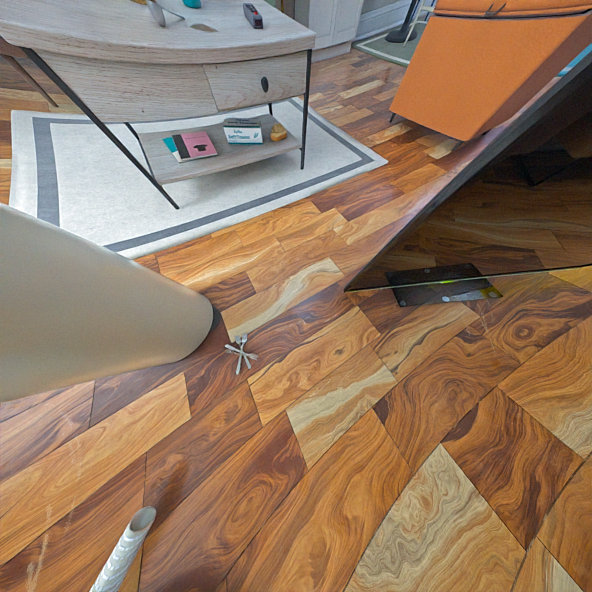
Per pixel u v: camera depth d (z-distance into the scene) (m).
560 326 0.594
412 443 0.438
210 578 0.360
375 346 0.544
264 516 0.383
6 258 0.198
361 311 0.603
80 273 0.242
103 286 0.262
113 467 0.422
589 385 0.522
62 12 0.524
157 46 0.519
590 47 1.629
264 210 0.866
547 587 0.380
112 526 0.389
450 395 0.488
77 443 0.444
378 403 0.472
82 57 0.499
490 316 0.603
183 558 0.369
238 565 0.364
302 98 1.601
